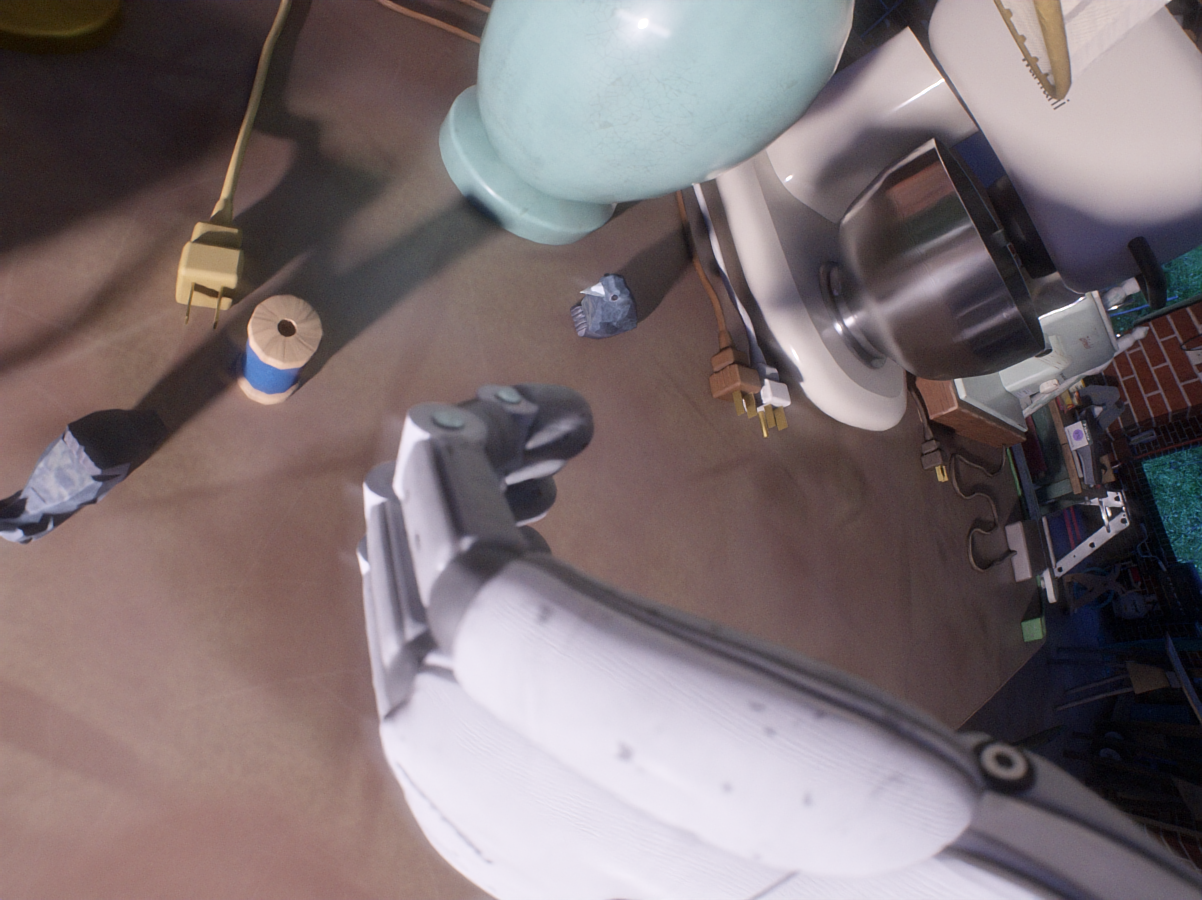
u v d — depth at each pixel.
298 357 0.205
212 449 0.208
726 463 0.403
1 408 0.159
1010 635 0.707
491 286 0.325
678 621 0.066
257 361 0.204
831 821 0.051
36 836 0.138
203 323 0.217
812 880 0.051
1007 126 0.366
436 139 0.334
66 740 0.145
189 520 0.193
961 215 0.367
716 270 0.477
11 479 0.156
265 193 0.252
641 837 0.059
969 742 0.060
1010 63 0.361
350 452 0.247
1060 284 0.559
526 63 0.245
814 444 0.485
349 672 0.216
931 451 0.625
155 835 0.151
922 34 3.551
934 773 0.052
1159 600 5.487
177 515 0.191
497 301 0.324
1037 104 0.347
